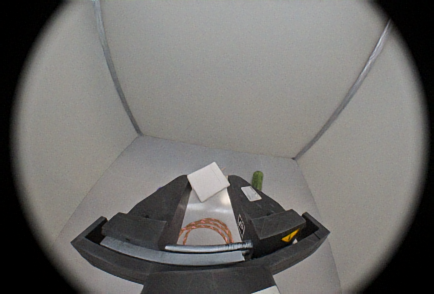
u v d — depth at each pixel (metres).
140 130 0.527
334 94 0.243
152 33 0.182
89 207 0.167
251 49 0.218
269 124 0.407
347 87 0.203
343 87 0.210
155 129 0.506
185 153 0.496
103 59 0.192
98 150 0.266
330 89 0.236
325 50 0.157
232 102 0.358
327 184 0.292
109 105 0.293
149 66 0.264
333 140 0.305
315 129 0.382
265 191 0.380
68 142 0.140
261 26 0.165
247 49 0.220
